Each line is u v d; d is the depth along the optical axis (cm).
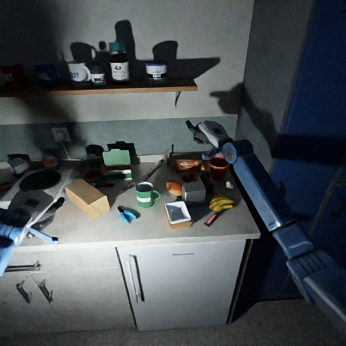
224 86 113.9
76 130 122.6
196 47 103.6
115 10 94.4
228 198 102.2
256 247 115.5
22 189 102.8
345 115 77.6
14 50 100.5
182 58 105.8
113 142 127.7
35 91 91.5
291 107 75.0
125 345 131.1
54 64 96.4
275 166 87.9
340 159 87.8
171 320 127.3
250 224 90.8
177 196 106.9
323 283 42.8
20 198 69.6
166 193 109.0
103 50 102.3
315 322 138.9
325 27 62.7
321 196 98.1
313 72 69.1
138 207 100.9
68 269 96.1
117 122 121.3
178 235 86.8
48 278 98.9
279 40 76.3
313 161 87.6
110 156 120.0
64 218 96.0
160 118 121.4
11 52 100.8
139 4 93.7
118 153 120.0
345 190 96.9
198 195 96.7
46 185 105.0
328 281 42.7
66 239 86.4
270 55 83.0
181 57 105.5
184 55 105.1
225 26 99.6
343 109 76.3
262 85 90.8
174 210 95.6
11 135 122.3
